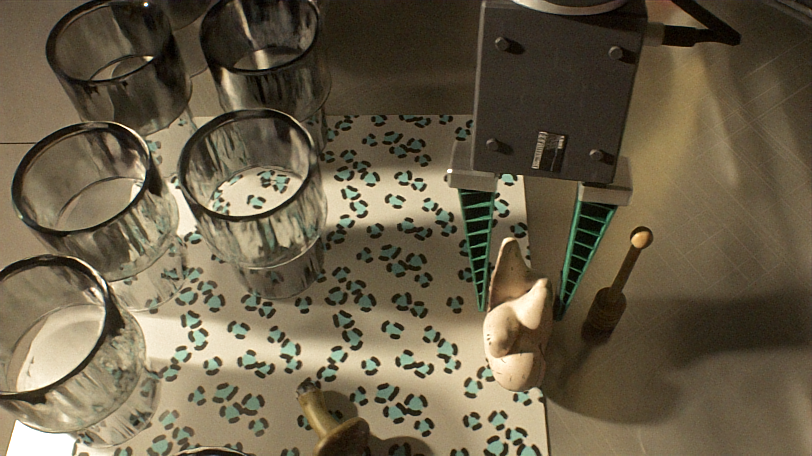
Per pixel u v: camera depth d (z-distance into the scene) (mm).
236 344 499
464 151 410
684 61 625
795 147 576
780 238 534
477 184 398
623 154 576
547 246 534
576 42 334
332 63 632
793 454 454
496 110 362
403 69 627
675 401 473
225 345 498
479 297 464
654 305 508
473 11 662
